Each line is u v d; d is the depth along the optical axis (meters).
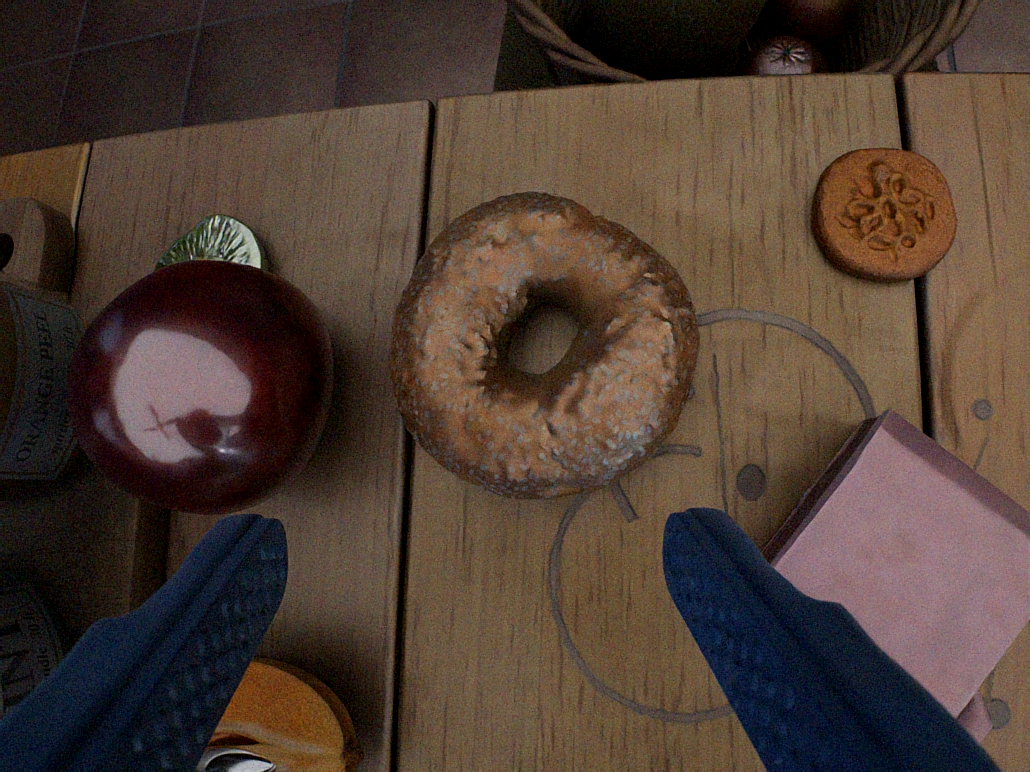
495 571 0.180
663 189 0.187
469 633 0.179
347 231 0.206
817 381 0.170
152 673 0.066
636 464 0.161
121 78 1.239
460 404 0.161
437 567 0.183
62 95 1.271
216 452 0.139
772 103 0.184
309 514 0.194
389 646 0.183
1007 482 0.157
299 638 0.188
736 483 0.171
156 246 0.221
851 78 0.181
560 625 0.174
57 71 1.286
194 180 0.222
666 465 0.175
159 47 1.230
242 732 0.161
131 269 0.222
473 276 0.166
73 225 0.233
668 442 0.176
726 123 0.186
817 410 0.169
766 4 0.507
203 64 1.196
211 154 0.222
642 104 0.192
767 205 0.180
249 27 1.187
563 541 0.177
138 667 0.066
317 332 0.166
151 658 0.068
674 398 0.157
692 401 0.176
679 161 0.187
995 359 0.162
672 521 0.114
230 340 0.142
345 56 1.128
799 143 0.181
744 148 0.184
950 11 0.310
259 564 0.099
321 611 0.188
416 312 0.167
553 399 0.158
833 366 0.170
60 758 0.052
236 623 0.088
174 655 0.069
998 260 0.165
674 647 0.167
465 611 0.180
